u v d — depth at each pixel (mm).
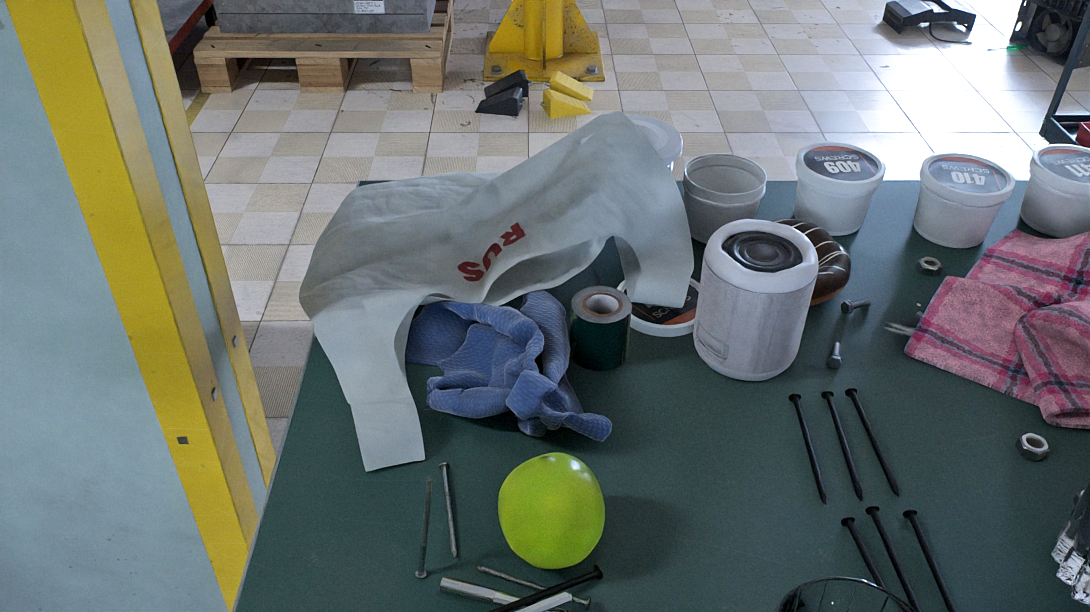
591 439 655
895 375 713
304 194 2446
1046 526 596
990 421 673
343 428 662
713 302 675
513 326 685
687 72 3112
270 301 2070
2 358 727
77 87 581
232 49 2875
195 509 845
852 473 626
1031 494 618
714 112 2867
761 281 641
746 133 2754
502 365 679
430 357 723
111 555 890
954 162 861
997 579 563
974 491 620
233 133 2725
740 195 814
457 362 707
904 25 3386
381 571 564
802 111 2878
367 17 2957
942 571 568
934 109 2898
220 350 813
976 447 652
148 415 770
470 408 643
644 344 740
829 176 838
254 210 2380
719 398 690
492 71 3048
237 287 2111
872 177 837
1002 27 3475
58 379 742
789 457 643
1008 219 897
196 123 2775
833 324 763
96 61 576
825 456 644
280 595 550
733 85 3031
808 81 3062
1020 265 820
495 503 608
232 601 938
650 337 747
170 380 742
